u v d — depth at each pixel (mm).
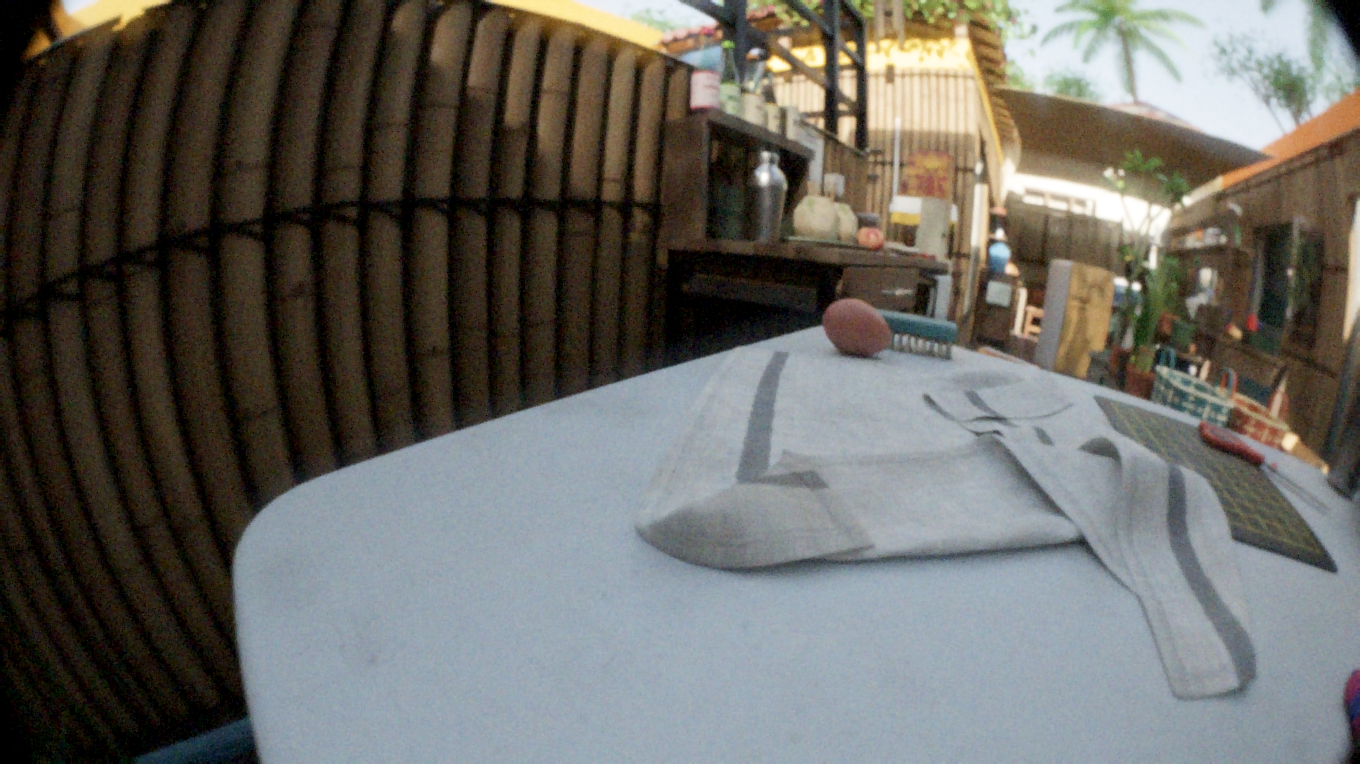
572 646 126
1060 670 103
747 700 111
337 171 521
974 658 116
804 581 158
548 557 166
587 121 855
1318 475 165
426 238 686
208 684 429
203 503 461
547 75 751
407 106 577
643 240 1080
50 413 178
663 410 313
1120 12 5499
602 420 293
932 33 3503
